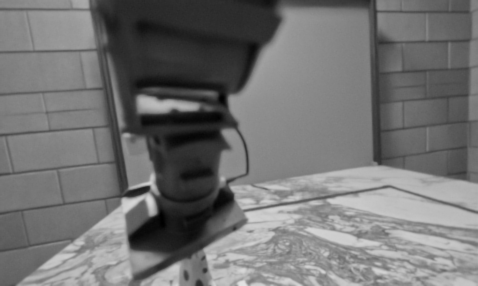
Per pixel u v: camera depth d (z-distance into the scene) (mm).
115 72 70
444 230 429
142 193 188
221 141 112
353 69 1016
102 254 471
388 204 585
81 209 912
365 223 491
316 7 954
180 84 88
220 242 472
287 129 977
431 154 1249
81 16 850
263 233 493
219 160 137
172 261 143
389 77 1149
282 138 976
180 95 139
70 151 884
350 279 322
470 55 1239
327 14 967
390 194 659
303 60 963
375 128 1043
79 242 543
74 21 847
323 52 979
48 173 875
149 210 147
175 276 335
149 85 83
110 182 924
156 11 55
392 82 1156
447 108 1243
